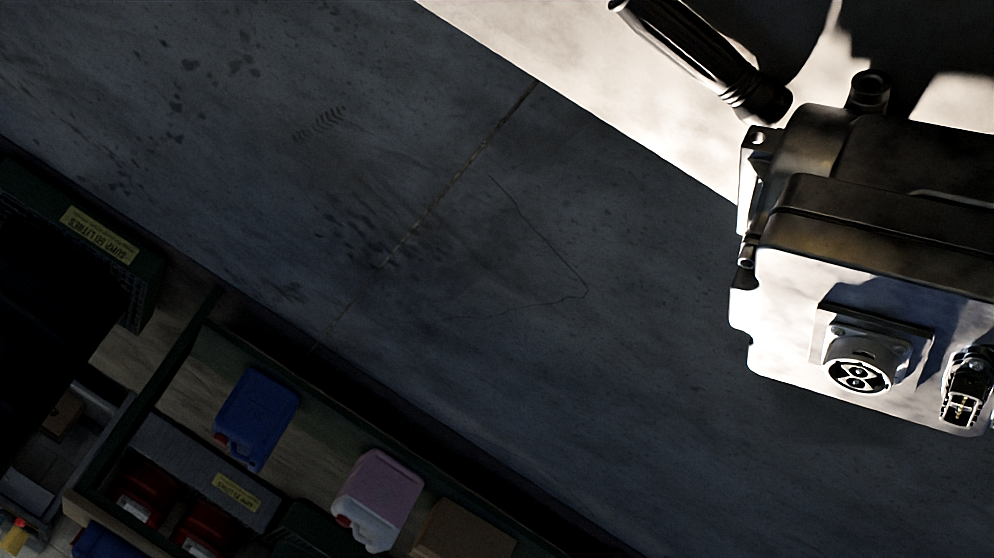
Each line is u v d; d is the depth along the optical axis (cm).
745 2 50.5
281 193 283.4
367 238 277.2
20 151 368.8
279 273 330.0
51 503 556.4
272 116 252.6
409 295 291.4
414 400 355.5
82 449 628.4
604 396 276.9
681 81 57.0
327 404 361.4
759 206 47.3
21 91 324.9
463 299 275.6
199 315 363.6
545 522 382.8
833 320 44.4
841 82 51.2
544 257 237.5
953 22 45.1
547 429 314.3
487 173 222.8
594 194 208.8
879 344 43.5
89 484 337.0
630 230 212.0
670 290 221.4
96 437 632.3
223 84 253.2
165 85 269.9
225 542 579.4
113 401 636.1
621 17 52.3
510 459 351.0
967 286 39.5
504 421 327.4
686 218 199.4
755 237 46.6
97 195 362.6
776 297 45.9
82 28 269.8
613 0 51.9
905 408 47.1
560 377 281.8
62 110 319.5
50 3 268.5
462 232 248.0
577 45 59.0
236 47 236.7
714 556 323.1
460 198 236.4
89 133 322.4
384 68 212.6
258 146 268.9
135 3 245.5
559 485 345.7
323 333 351.4
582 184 208.2
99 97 297.6
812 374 49.0
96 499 335.8
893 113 50.9
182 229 344.9
